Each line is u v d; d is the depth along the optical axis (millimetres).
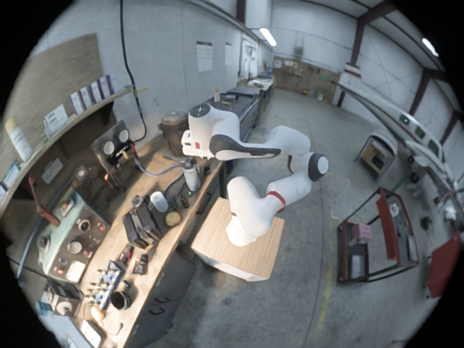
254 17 2569
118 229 561
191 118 402
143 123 882
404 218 637
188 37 933
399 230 584
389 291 703
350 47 3770
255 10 2383
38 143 208
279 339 705
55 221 265
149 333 397
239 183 529
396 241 513
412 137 2235
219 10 945
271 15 4182
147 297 383
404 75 2530
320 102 6379
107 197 685
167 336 672
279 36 5144
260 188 1977
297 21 4003
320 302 928
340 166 2440
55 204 360
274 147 465
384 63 3080
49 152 291
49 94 180
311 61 5608
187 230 725
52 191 338
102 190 717
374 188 2052
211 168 892
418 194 1843
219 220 831
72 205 360
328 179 2159
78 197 402
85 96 322
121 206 657
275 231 790
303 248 1387
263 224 428
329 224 1581
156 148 1035
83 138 501
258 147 446
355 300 827
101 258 434
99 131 601
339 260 1230
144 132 1024
